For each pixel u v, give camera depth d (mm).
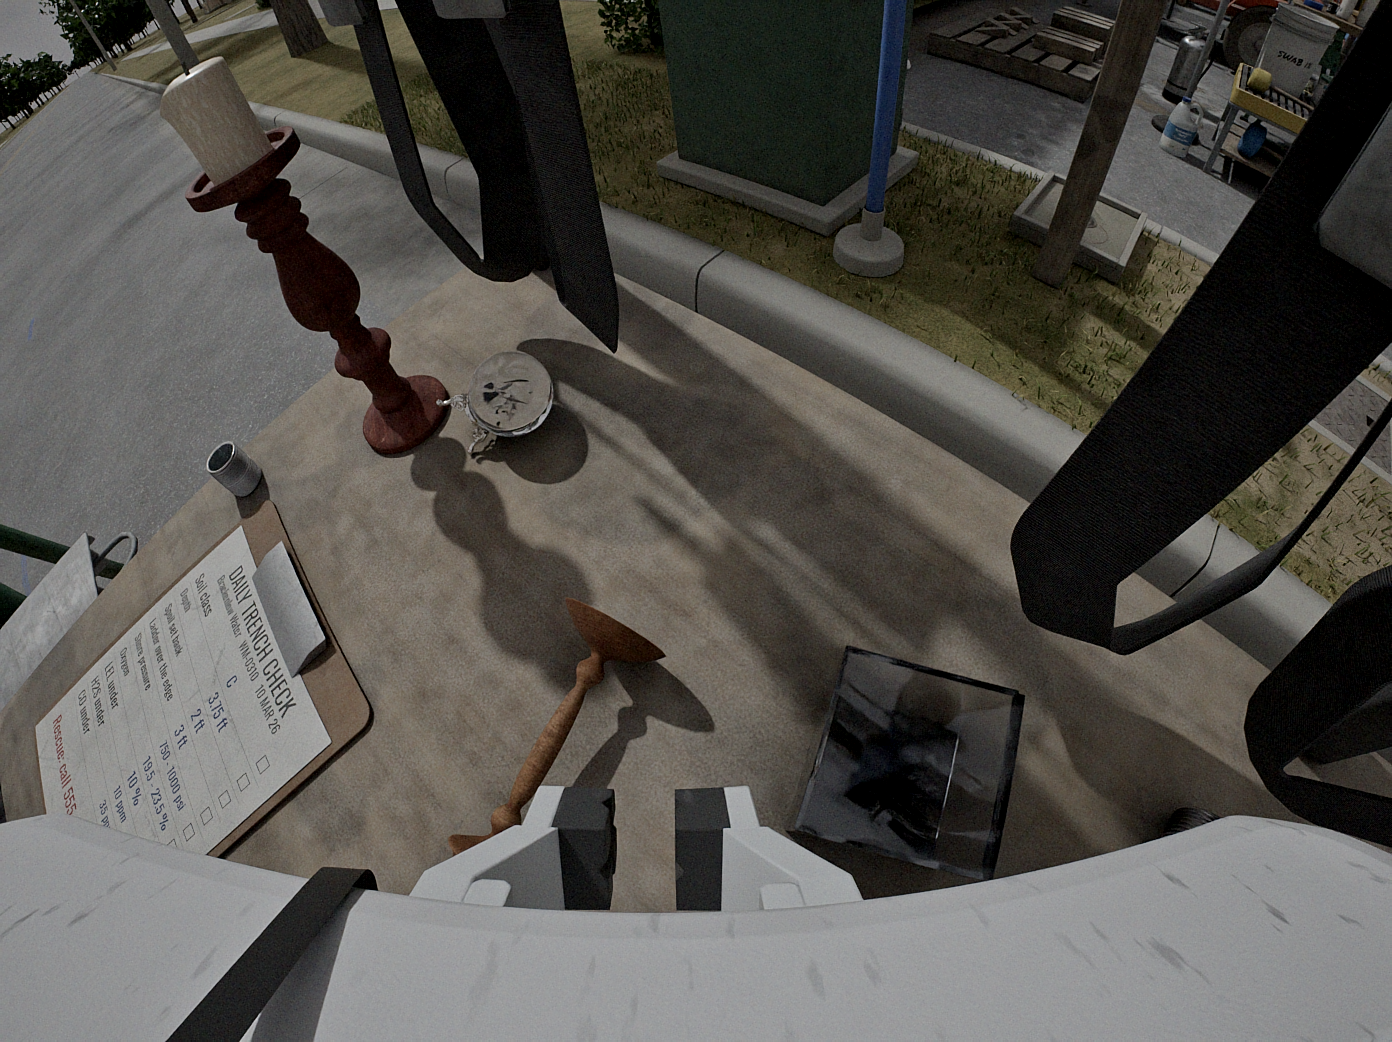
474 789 287
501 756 296
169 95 190
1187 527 144
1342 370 88
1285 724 172
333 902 52
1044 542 193
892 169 1720
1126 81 929
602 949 51
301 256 293
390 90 303
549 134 237
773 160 1614
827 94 1323
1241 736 243
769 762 281
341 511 396
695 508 363
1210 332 109
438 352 473
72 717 320
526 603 342
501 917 56
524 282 509
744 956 50
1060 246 1342
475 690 317
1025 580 222
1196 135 2188
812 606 322
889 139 1244
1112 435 148
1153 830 230
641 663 316
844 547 338
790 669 305
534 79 217
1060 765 257
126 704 324
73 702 327
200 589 369
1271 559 155
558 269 350
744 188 1717
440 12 194
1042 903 52
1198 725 252
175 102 194
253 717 313
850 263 1515
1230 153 1903
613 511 369
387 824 279
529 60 211
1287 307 92
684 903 91
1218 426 121
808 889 71
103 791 289
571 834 90
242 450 410
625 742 294
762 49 1337
